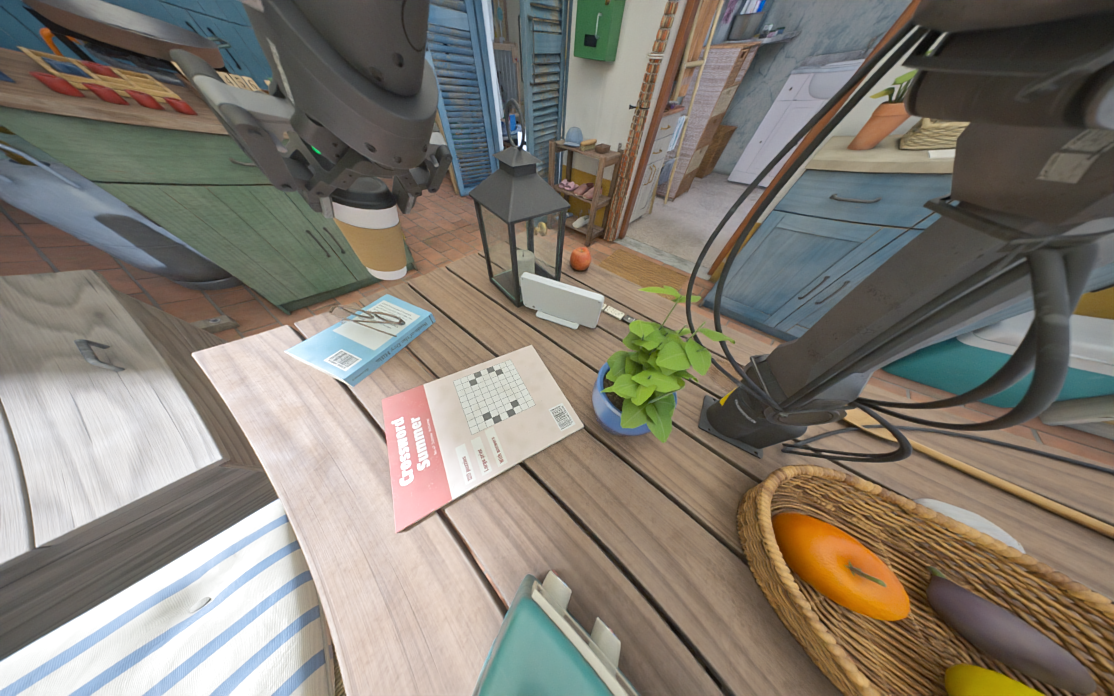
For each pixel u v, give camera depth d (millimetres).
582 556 300
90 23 1231
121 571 650
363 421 388
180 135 1064
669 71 1644
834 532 276
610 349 517
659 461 376
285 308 1498
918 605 306
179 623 439
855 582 258
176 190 1105
